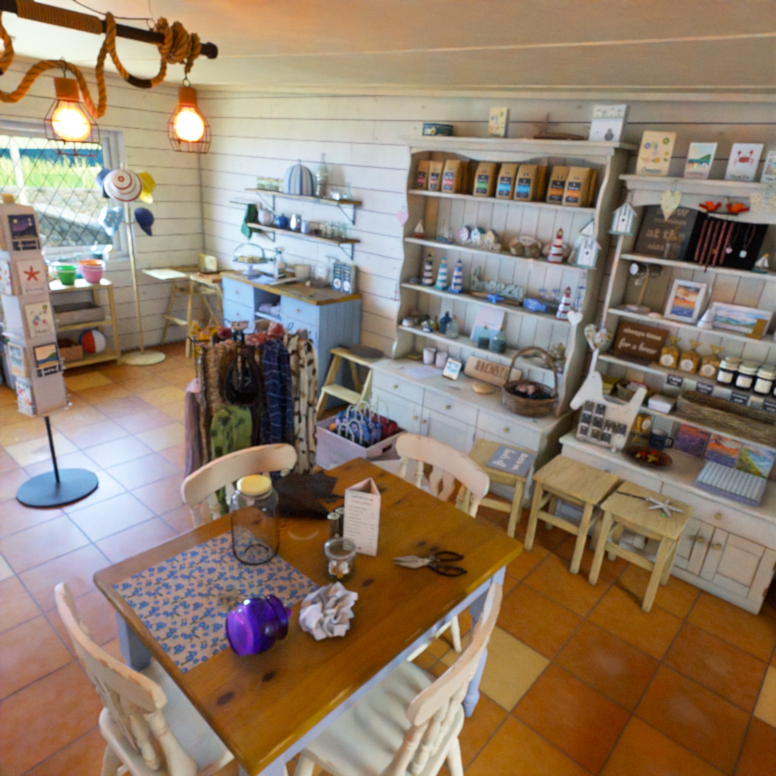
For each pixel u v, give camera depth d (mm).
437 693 1164
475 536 1817
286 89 4386
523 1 1400
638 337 3036
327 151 4294
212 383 2570
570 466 2953
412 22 1742
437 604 1523
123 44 2929
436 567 1649
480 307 3680
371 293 4347
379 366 3867
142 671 1629
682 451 3013
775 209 2322
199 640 1358
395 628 1435
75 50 3433
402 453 2271
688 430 2992
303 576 1587
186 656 1313
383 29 1885
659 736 2053
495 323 3606
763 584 2592
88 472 3369
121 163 4627
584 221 3111
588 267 2911
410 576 1619
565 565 2905
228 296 4847
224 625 1405
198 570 1581
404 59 2453
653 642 2465
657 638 2489
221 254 5570
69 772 1798
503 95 3238
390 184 3967
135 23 2275
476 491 2030
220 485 1950
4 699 2014
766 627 2603
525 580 2775
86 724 1945
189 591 1504
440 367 3916
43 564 2651
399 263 4082
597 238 2914
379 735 1497
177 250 5543
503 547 1774
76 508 3067
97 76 1786
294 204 4684
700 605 2704
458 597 1558
